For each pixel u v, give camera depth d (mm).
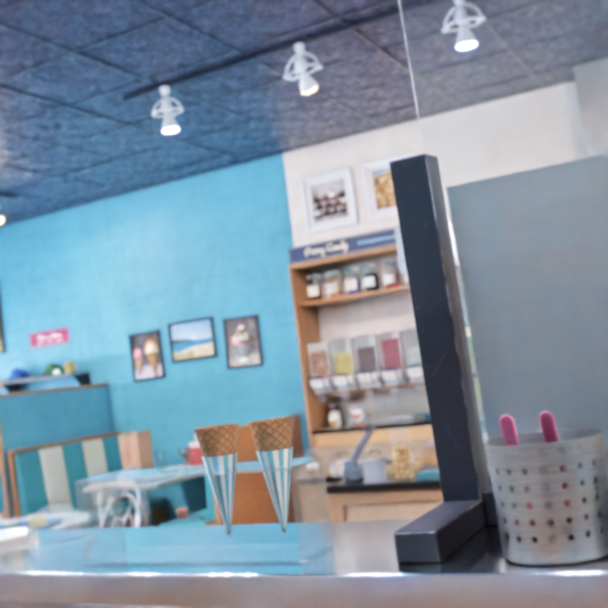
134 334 7701
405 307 6552
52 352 8170
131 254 7749
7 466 6656
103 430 7702
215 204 7345
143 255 7688
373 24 4577
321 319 6874
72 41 4301
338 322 6806
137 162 6779
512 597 695
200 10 4129
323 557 843
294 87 5449
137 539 1071
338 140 6824
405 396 6544
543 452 702
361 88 5627
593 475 707
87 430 7518
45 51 4379
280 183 7059
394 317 6592
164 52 4611
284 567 820
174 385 7518
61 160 6442
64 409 7304
